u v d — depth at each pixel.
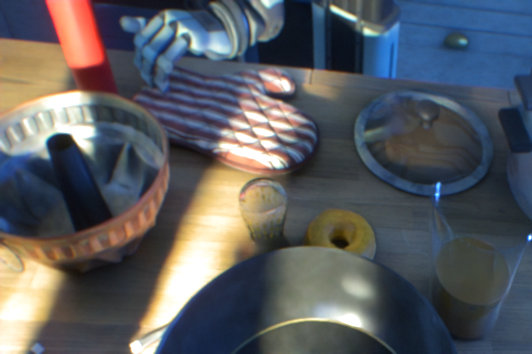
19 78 0.888
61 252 0.620
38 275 0.693
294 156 0.832
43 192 0.741
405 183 0.849
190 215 0.776
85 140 0.760
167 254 0.735
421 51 2.166
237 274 0.626
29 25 2.041
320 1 1.254
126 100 0.733
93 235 0.621
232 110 0.860
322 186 0.839
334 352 0.677
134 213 0.646
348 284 0.680
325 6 1.257
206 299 0.608
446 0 2.035
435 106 0.880
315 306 0.695
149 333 0.668
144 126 0.742
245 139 0.833
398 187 0.848
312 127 0.870
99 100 0.739
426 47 2.156
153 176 0.757
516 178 0.827
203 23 0.695
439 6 2.041
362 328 0.699
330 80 0.985
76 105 0.738
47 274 0.695
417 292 0.632
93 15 0.785
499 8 2.062
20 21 2.030
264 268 0.644
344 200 0.828
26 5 1.992
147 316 0.680
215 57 0.724
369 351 0.684
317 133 0.880
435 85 1.015
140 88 0.911
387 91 0.988
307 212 0.806
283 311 0.686
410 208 0.836
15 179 0.715
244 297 0.652
